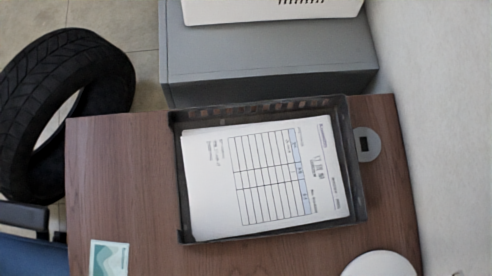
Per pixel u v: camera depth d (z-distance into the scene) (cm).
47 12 181.9
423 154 83.5
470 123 65.1
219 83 102.4
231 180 87.1
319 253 84.4
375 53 104.3
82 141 88.7
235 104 86.1
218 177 87.2
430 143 80.1
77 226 83.2
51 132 165.2
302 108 92.1
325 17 104.9
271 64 101.8
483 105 60.8
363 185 89.1
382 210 87.7
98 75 121.9
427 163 81.9
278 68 101.6
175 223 84.8
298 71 101.6
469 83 64.3
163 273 81.6
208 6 95.5
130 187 86.4
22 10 181.8
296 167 88.7
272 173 88.0
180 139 89.6
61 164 157.4
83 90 157.8
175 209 85.6
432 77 77.1
